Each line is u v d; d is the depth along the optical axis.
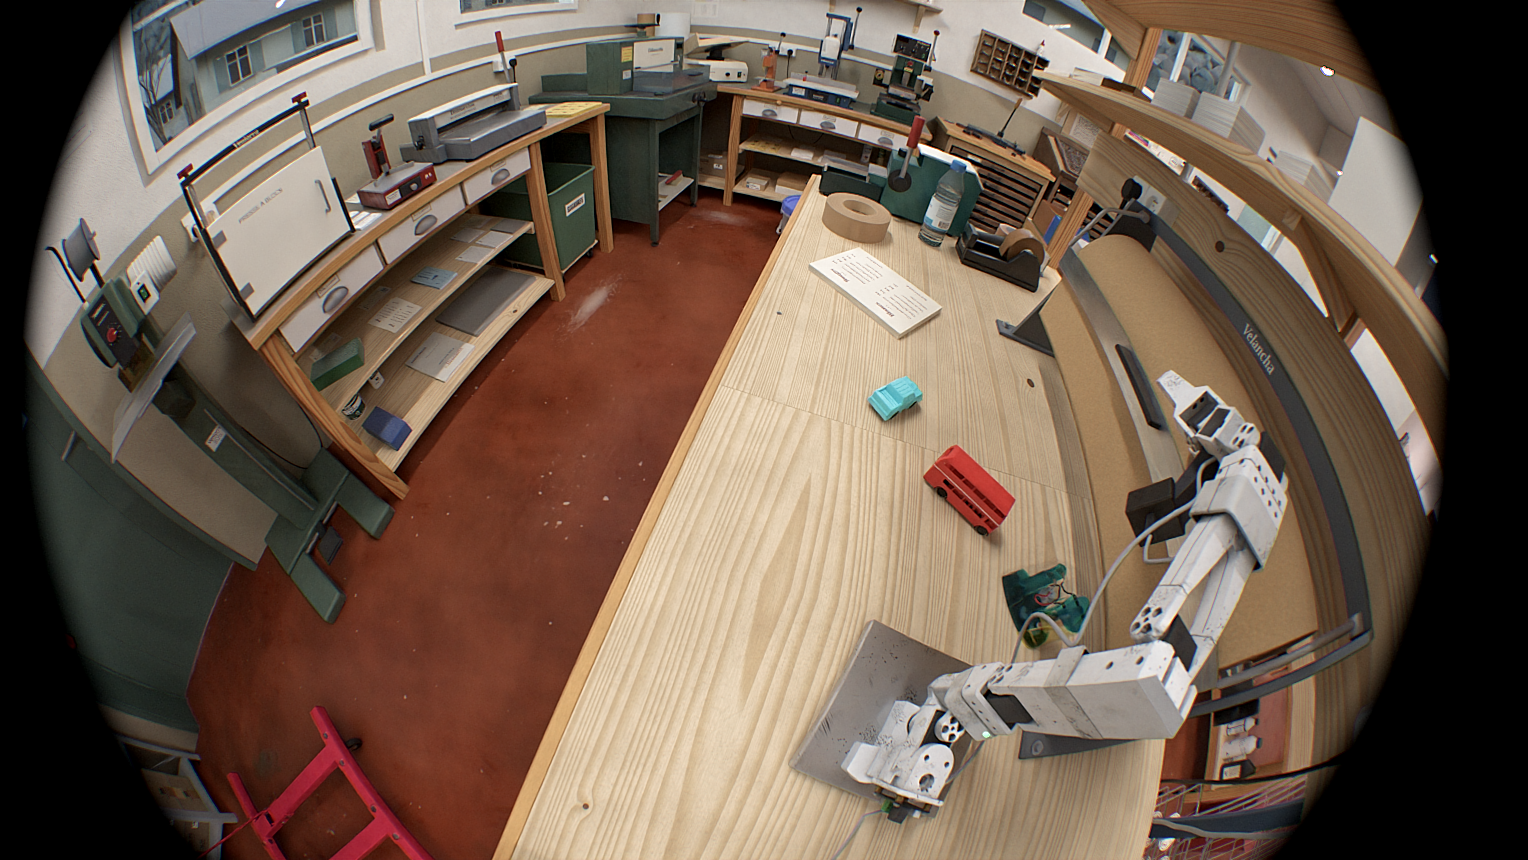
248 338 0.484
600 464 1.394
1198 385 0.228
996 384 0.568
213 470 0.601
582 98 1.657
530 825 0.177
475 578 1.058
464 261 1.372
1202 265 0.273
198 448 0.531
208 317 0.533
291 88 0.530
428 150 1.020
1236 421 0.118
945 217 0.772
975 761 0.236
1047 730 0.139
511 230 1.521
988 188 2.225
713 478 0.426
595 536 1.223
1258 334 0.179
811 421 0.487
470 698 0.808
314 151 0.517
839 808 0.217
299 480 0.993
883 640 0.312
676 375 1.696
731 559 0.371
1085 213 0.768
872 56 2.125
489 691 0.839
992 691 0.184
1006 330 0.656
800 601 0.349
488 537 1.156
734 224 2.598
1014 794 0.202
